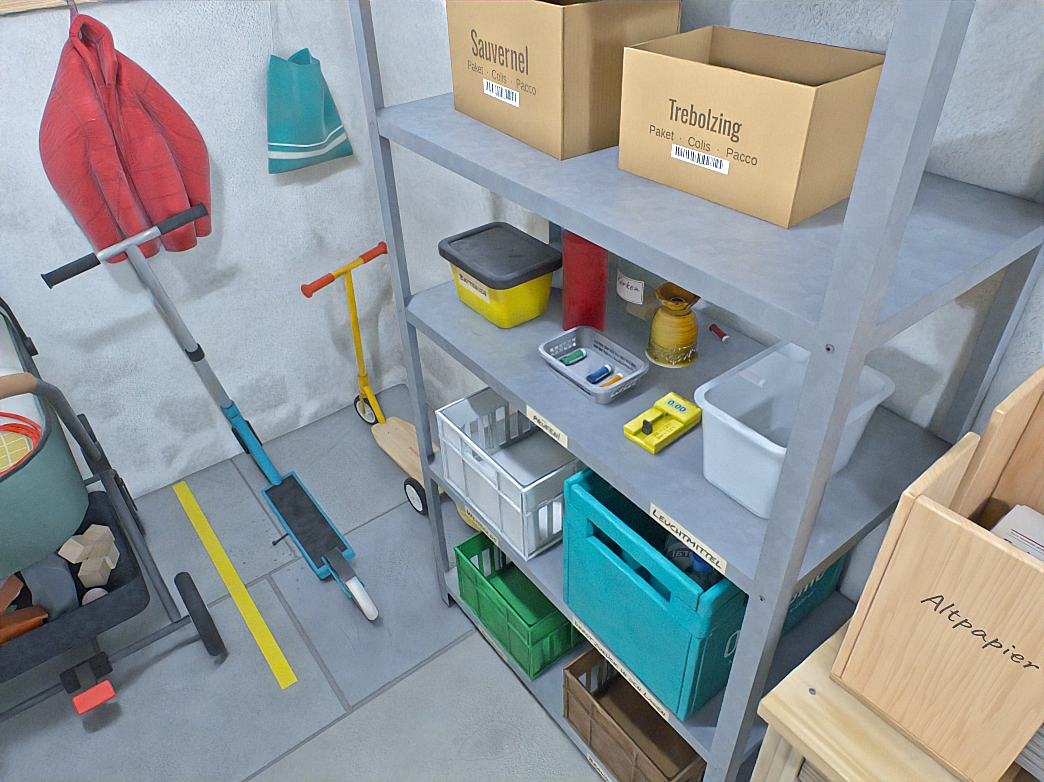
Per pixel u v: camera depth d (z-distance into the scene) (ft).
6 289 6.078
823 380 2.215
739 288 2.348
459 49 3.689
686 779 4.502
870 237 1.912
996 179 2.903
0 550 4.320
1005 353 3.146
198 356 6.621
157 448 7.628
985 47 2.775
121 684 5.994
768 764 2.995
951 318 3.292
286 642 6.263
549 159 3.316
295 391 8.337
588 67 3.128
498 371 4.043
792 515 2.550
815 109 2.434
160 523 7.403
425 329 4.501
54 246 6.161
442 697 5.821
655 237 2.654
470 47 3.594
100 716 5.778
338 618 6.439
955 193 2.887
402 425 8.136
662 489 3.287
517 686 5.878
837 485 3.275
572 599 4.306
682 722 3.847
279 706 5.802
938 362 3.399
